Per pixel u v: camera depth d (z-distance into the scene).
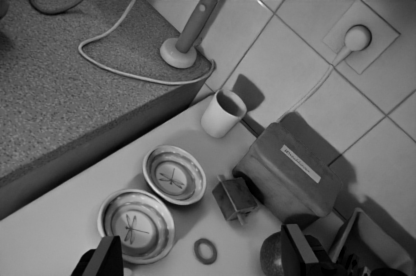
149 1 0.833
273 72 0.753
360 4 0.626
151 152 0.562
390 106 0.671
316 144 0.764
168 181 0.565
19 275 0.406
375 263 0.692
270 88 0.768
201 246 0.536
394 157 0.700
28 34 0.603
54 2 0.679
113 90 0.620
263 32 0.733
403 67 0.639
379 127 0.693
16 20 0.608
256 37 0.746
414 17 0.606
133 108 0.618
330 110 0.725
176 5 0.804
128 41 0.715
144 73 0.683
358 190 0.757
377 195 0.742
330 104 0.721
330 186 0.635
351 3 0.642
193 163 0.597
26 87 0.541
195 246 0.529
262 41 0.741
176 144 0.631
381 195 0.738
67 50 0.624
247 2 0.728
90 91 0.595
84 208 0.486
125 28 0.735
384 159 0.710
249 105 0.805
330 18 0.666
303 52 0.710
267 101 0.782
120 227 0.484
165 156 0.587
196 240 0.538
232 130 0.725
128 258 0.449
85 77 0.607
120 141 0.691
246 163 0.623
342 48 0.650
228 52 0.785
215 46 0.794
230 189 0.586
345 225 0.671
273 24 0.718
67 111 0.550
